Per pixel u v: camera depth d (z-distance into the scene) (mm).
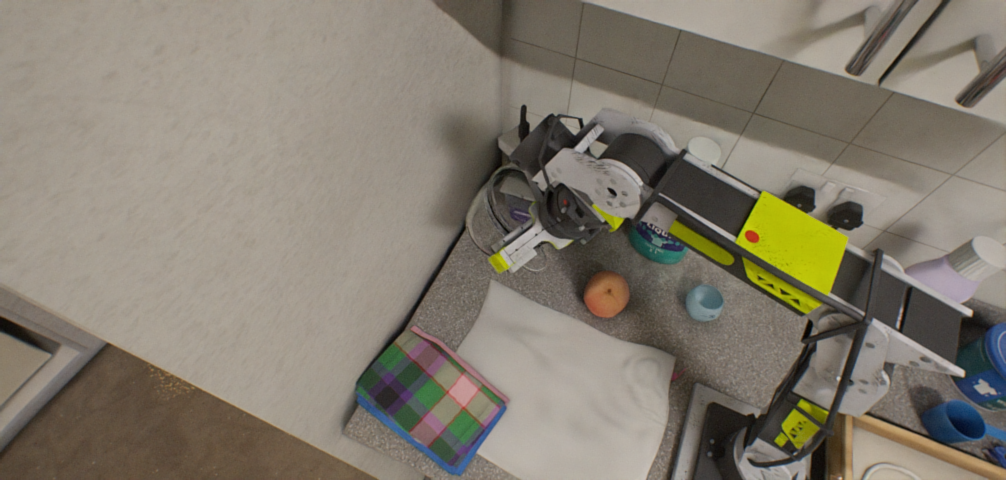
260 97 367
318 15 394
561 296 849
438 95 653
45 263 267
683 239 377
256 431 1481
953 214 730
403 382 725
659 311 847
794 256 349
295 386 562
